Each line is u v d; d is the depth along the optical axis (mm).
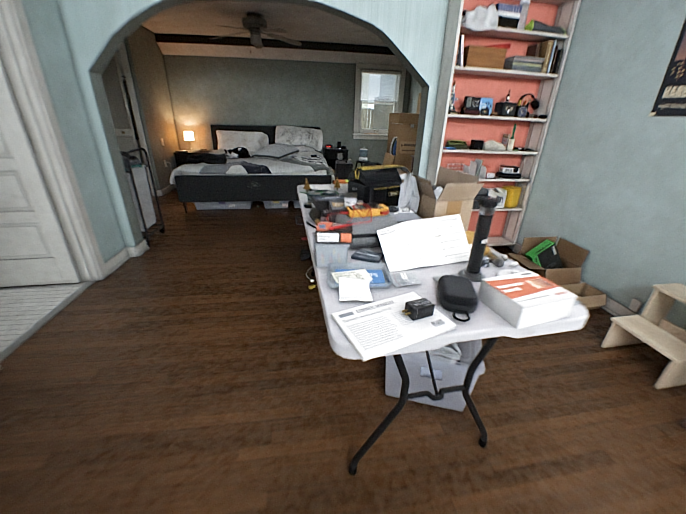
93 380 1449
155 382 1456
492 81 2581
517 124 2775
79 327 1806
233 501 1010
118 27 2047
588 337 1862
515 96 2664
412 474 1109
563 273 2299
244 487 1051
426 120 2644
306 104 5608
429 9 2293
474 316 800
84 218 2149
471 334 743
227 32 4594
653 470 1124
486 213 900
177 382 1462
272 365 1587
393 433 1258
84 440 1175
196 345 1705
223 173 3852
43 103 1803
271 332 1831
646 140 1854
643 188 1886
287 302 2134
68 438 1179
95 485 1030
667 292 1585
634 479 1094
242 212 4079
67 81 2027
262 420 1294
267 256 2822
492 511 1002
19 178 1913
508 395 1448
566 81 2405
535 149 2743
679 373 1460
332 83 5527
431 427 1287
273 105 5529
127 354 1619
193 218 3789
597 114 2164
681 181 1683
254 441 1207
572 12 2284
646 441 1234
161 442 1186
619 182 2035
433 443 1221
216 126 5444
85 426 1230
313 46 5077
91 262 2256
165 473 1081
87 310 1966
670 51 1693
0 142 1808
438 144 2577
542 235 2736
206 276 2439
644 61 1834
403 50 2386
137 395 1383
